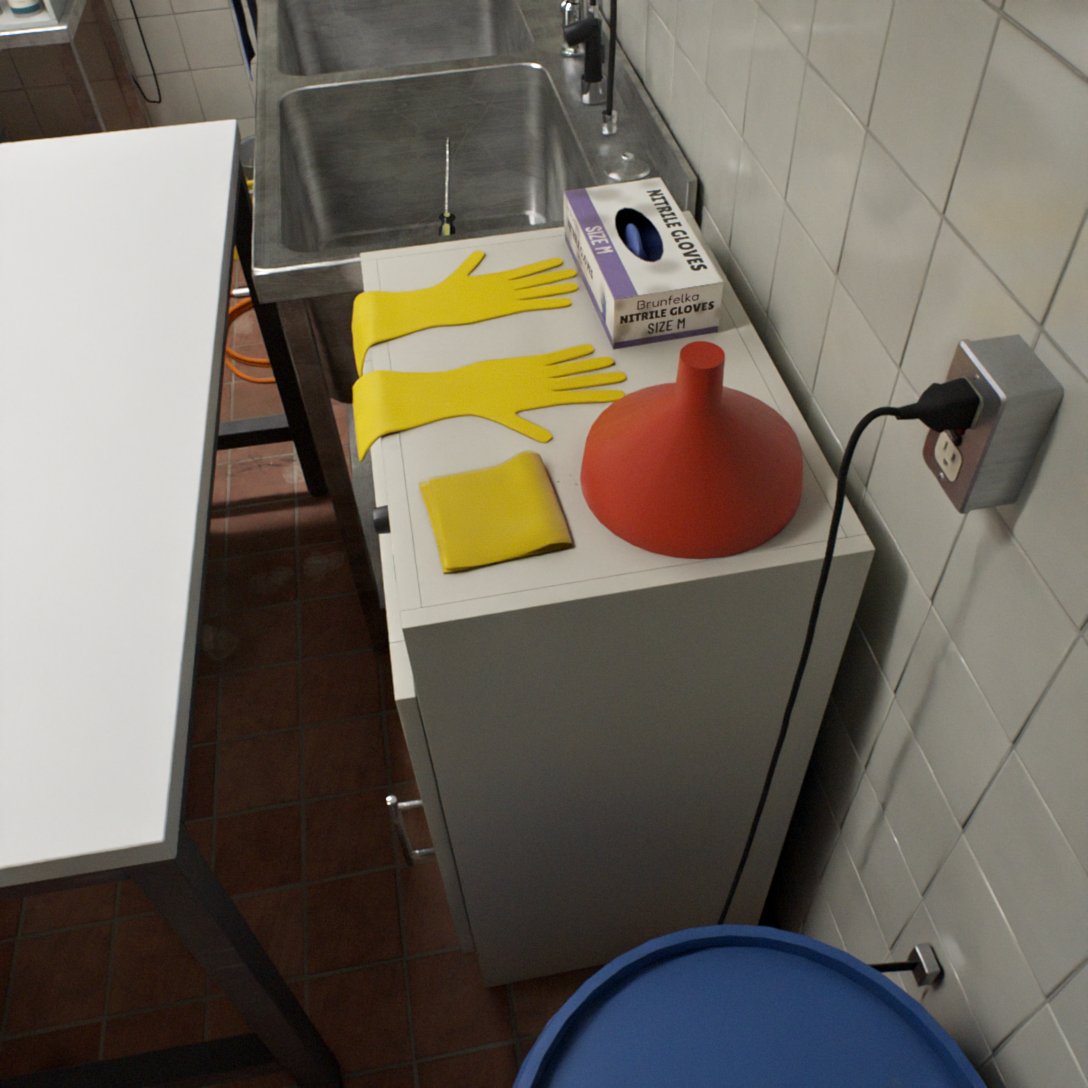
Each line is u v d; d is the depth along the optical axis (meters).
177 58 2.850
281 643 2.066
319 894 1.705
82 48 2.786
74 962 1.641
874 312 0.944
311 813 1.807
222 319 1.383
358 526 1.760
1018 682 0.798
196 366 1.275
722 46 1.235
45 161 1.660
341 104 1.781
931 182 0.808
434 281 1.249
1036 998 0.849
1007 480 0.741
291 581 2.177
